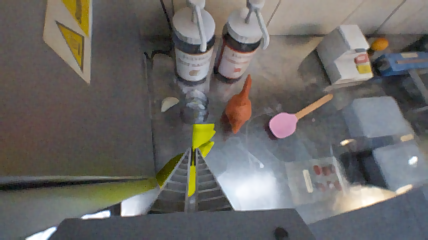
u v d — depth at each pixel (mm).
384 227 1389
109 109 177
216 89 509
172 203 114
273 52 599
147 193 391
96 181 153
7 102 71
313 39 660
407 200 1510
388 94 646
